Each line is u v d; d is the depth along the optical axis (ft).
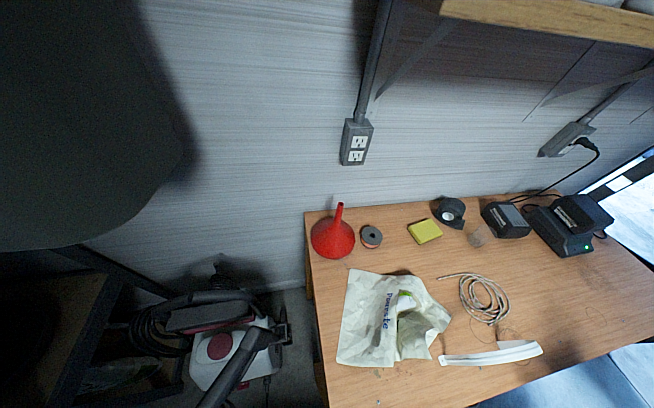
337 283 1.786
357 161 1.589
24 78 0.407
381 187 2.173
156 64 0.990
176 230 2.047
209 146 1.391
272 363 2.613
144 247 2.167
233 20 0.922
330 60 1.127
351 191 2.122
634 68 1.597
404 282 1.705
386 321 1.443
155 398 2.612
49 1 0.452
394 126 1.572
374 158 1.805
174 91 1.094
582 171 2.836
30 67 0.417
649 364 4.317
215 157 1.469
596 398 3.819
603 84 1.358
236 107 1.224
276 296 4.213
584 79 1.583
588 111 1.883
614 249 2.472
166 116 0.843
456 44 1.193
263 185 1.792
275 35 0.994
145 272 2.601
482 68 1.343
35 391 1.597
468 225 2.412
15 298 1.945
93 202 0.561
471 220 2.469
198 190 1.685
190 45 0.960
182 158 1.422
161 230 1.999
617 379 4.062
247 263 3.007
